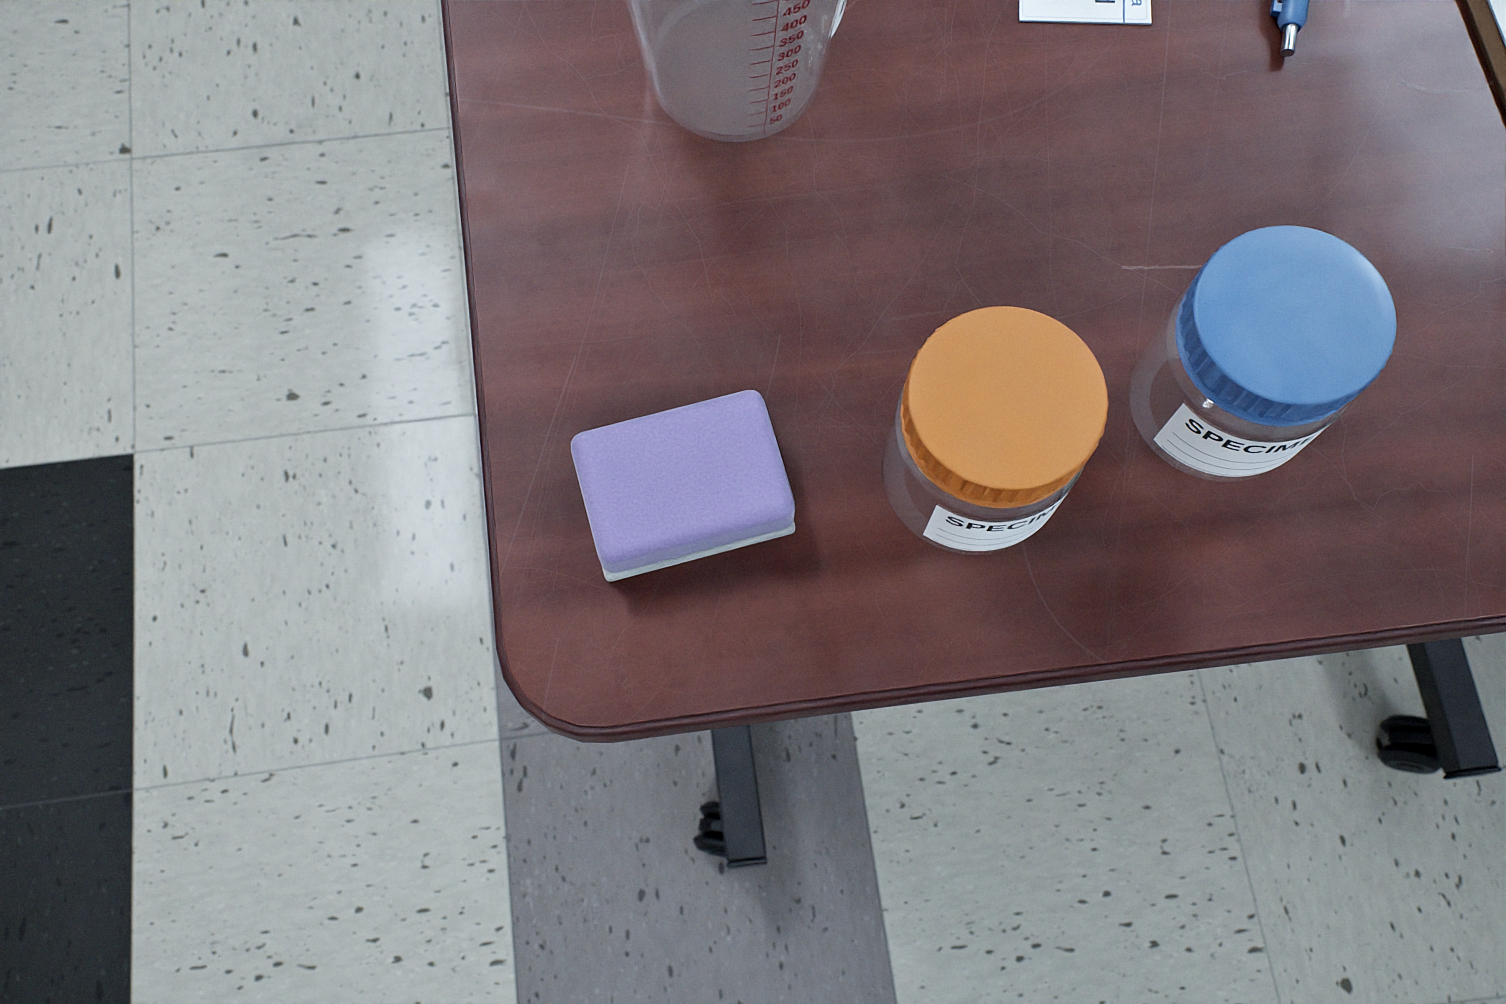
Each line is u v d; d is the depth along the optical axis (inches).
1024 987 45.80
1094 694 48.68
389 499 50.83
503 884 46.76
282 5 57.13
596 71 21.51
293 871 46.91
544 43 21.65
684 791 47.66
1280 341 16.95
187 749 48.13
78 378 52.24
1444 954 46.16
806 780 47.77
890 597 19.00
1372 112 21.26
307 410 51.87
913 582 19.07
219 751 48.10
